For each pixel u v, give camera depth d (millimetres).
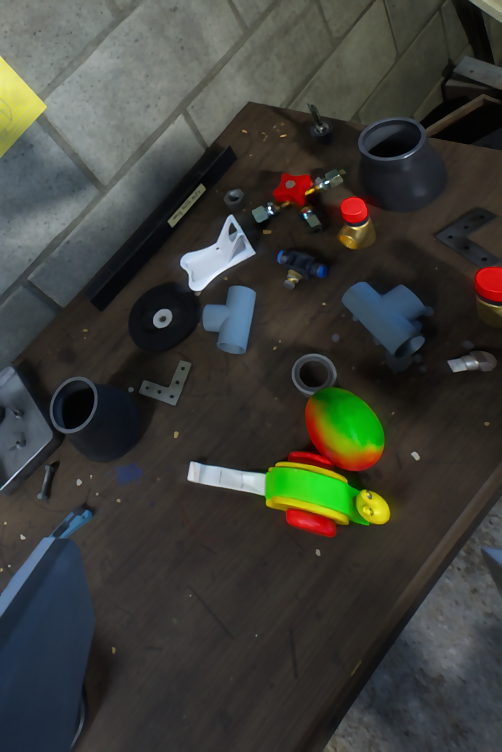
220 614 390
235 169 760
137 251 736
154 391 586
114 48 704
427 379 407
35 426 666
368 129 530
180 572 430
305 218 594
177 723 364
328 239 570
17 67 650
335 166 633
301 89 918
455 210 487
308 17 862
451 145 537
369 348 457
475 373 388
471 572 781
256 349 540
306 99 926
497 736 689
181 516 465
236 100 841
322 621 350
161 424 552
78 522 520
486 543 790
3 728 59
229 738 343
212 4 756
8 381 763
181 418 542
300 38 869
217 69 807
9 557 549
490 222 455
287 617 363
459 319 421
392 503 368
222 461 478
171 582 429
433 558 337
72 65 689
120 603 443
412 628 781
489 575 769
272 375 506
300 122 731
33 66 660
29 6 631
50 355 749
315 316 518
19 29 635
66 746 71
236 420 498
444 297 441
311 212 592
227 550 418
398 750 726
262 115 801
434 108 1174
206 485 471
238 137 805
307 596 364
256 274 608
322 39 897
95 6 671
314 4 860
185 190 801
